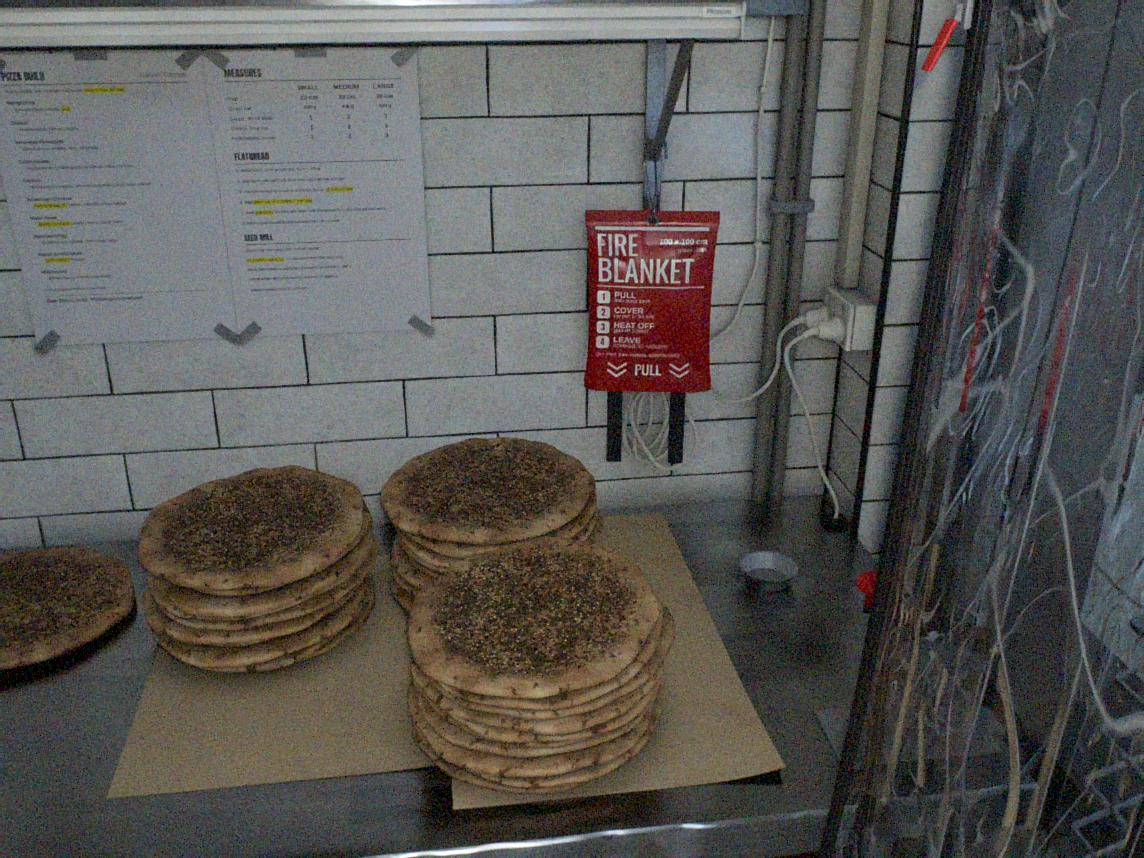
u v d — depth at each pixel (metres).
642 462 1.851
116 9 1.188
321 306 1.682
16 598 1.571
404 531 1.552
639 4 1.261
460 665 1.224
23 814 1.220
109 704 1.397
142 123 1.541
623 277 1.665
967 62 0.723
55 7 1.197
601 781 1.264
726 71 1.627
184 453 1.754
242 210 1.607
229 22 1.205
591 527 1.600
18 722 1.365
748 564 1.687
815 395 1.867
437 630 1.287
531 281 1.716
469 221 1.665
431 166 1.624
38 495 1.748
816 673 1.454
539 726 1.201
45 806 1.231
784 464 1.886
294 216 1.621
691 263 1.655
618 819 1.210
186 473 1.768
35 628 1.503
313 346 1.711
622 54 1.597
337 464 1.798
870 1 1.580
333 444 1.782
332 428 1.771
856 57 1.645
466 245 1.679
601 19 1.258
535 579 1.371
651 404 1.817
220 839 1.184
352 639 1.527
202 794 1.247
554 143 1.636
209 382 1.711
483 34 1.249
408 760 1.296
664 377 1.730
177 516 1.539
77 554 1.690
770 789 1.253
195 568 1.426
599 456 1.858
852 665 1.470
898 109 1.569
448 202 1.649
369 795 1.245
